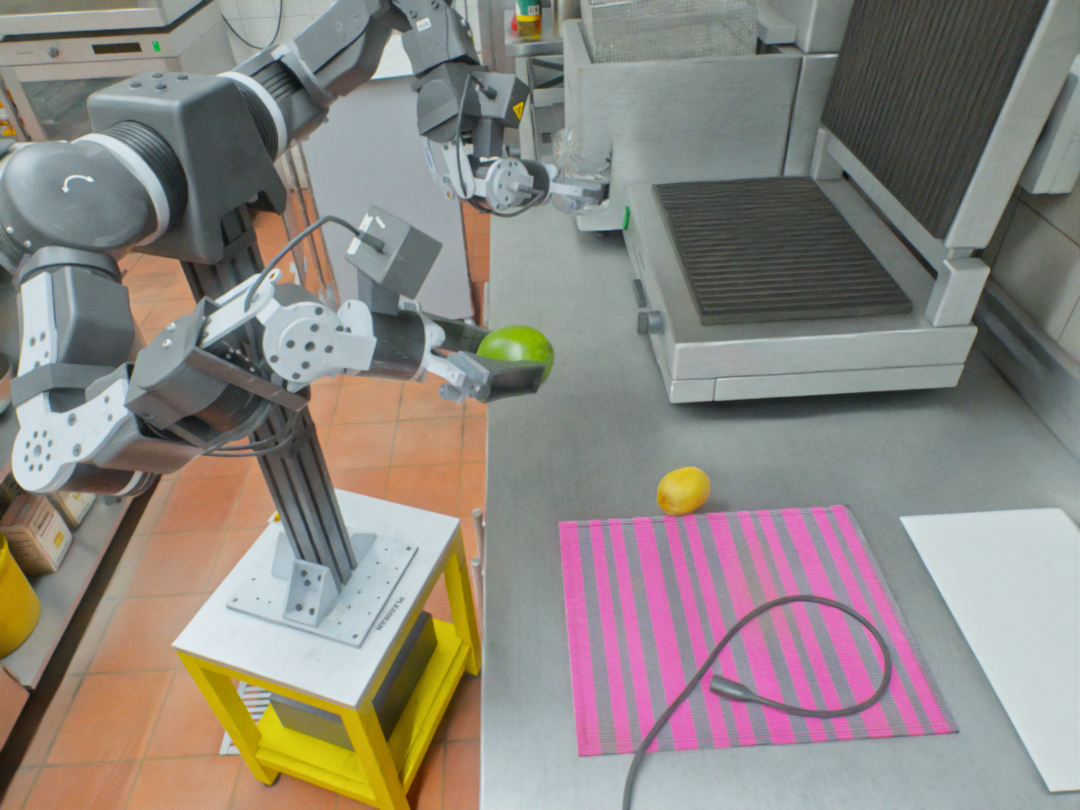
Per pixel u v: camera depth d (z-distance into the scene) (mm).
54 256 600
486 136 814
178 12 2677
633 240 1065
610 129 1083
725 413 864
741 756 561
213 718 1539
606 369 939
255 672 1086
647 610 659
